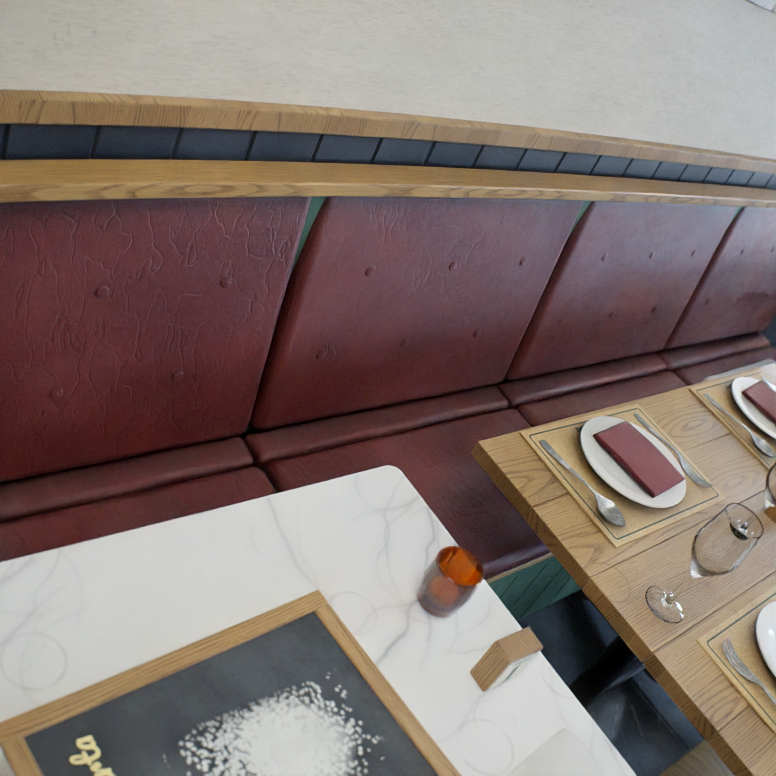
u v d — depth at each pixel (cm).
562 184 164.0
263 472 154.1
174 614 92.9
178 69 106.9
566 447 145.3
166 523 101.5
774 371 204.8
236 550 102.9
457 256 161.9
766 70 190.8
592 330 212.7
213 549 101.6
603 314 211.2
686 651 120.9
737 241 234.4
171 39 103.1
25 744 74.2
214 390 143.5
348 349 158.9
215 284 129.6
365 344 161.1
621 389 225.5
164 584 95.2
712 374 254.3
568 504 135.1
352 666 96.4
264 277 135.0
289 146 126.0
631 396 224.9
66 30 94.0
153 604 92.7
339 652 97.1
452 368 184.2
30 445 125.3
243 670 90.4
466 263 164.9
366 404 172.9
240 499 146.6
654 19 154.6
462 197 146.3
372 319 157.9
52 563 91.0
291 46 114.6
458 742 95.3
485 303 177.0
